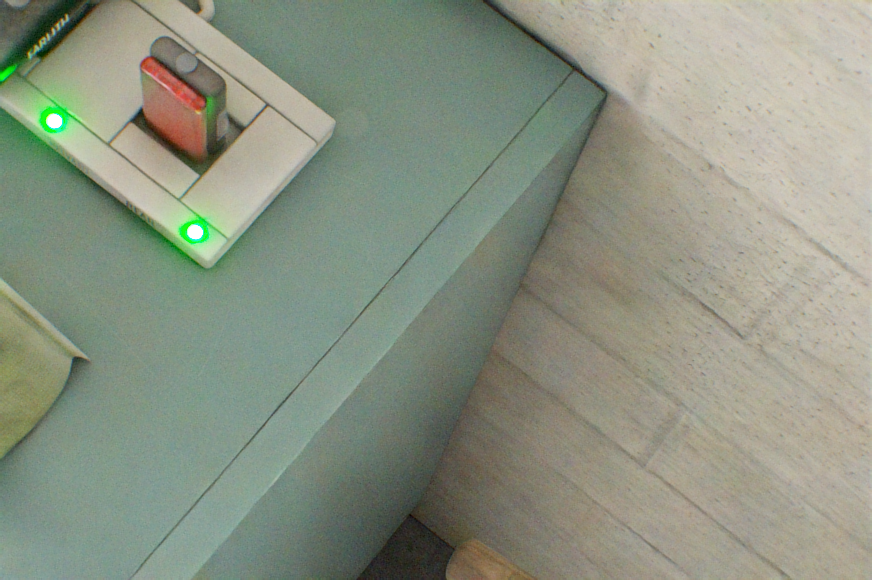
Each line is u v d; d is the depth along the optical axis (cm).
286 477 75.3
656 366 100.8
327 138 77.6
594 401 111.2
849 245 77.2
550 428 120.3
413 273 76.7
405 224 77.4
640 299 95.4
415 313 76.2
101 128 75.7
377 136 78.5
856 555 103.1
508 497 138.9
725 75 73.3
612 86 80.0
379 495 118.3
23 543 71.5
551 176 82.8
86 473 72.7
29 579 71.1
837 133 71.2
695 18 71.5
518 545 147.6
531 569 150.7
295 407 74.4
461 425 132.5
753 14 68.7
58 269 75.2
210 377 74.4
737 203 80.8
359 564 145.2
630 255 92.0
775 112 73.0
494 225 77.8
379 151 78.3
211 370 74.5
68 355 71.3
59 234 75.6
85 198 76.3
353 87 79.1
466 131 79.0
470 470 139.9
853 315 81.7
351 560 135.3
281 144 76.3
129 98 76.3
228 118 76.9
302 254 76.5
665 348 98.2
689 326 94.0
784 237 80.4
